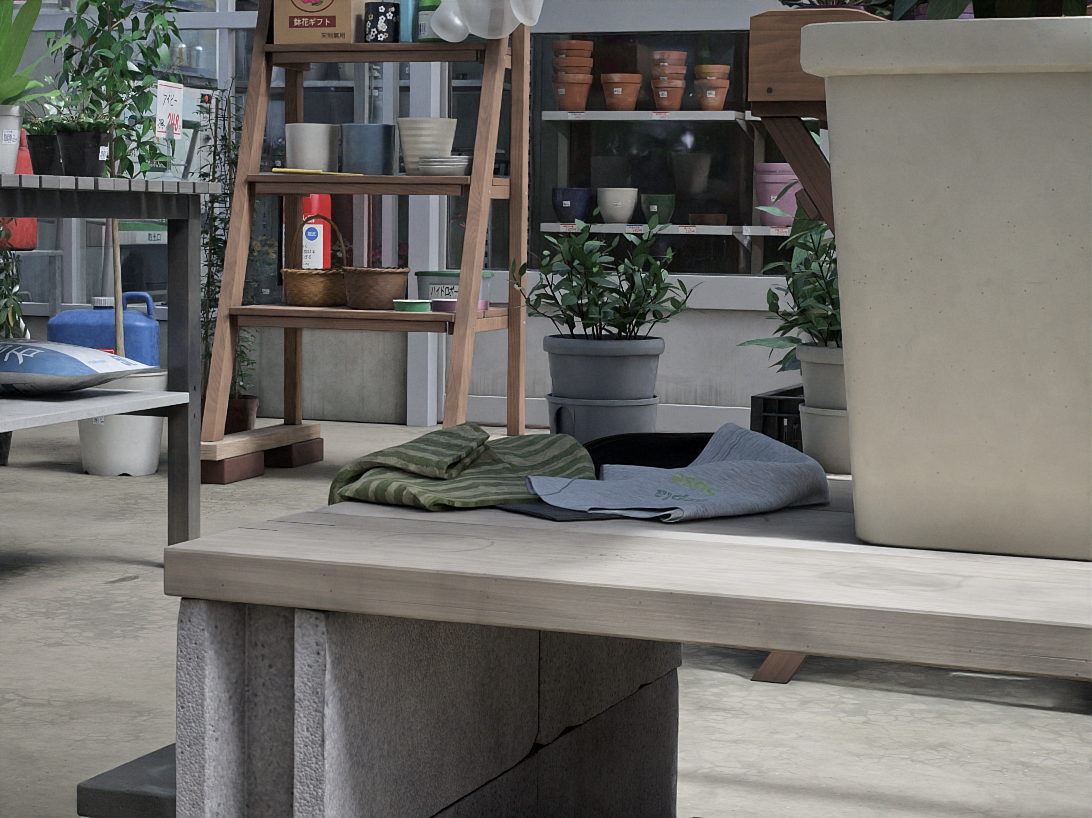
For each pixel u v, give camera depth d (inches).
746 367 247.22
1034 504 58.41
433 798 63.93
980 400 58.51
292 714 59.00
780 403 136.31
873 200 58.76
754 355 246.80
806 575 55.24
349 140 204.84
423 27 201.37
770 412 136.73
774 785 96.23
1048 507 58.28
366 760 59.57
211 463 199.21
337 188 200.61
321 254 251.94
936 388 58.91
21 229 260.46
